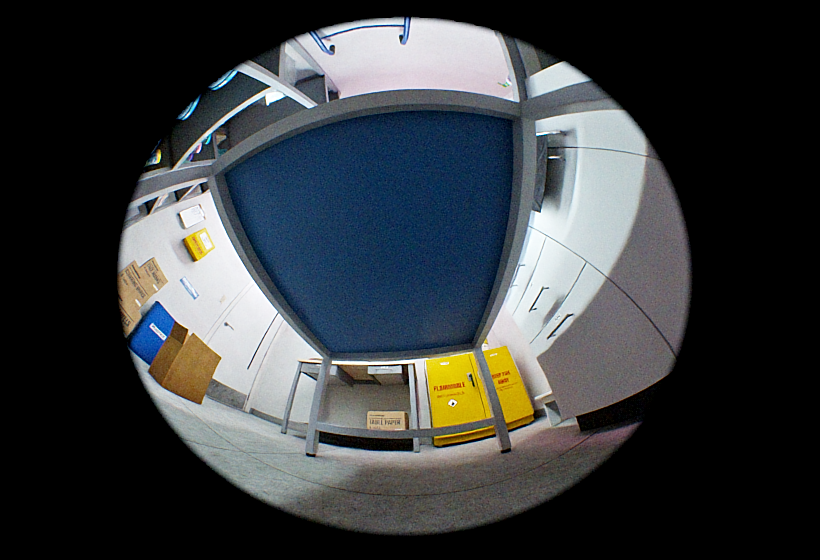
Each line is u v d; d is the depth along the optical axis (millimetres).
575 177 266
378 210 424
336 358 900
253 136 202
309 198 383
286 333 2376
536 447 268
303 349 2112
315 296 618
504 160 328
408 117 264
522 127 227
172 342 332
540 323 539
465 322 767
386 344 868
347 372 1504
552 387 397
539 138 292
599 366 224
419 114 259
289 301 635
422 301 654
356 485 181
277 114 525
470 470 260
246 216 382
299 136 265
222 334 1193
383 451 727
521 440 437
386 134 293
